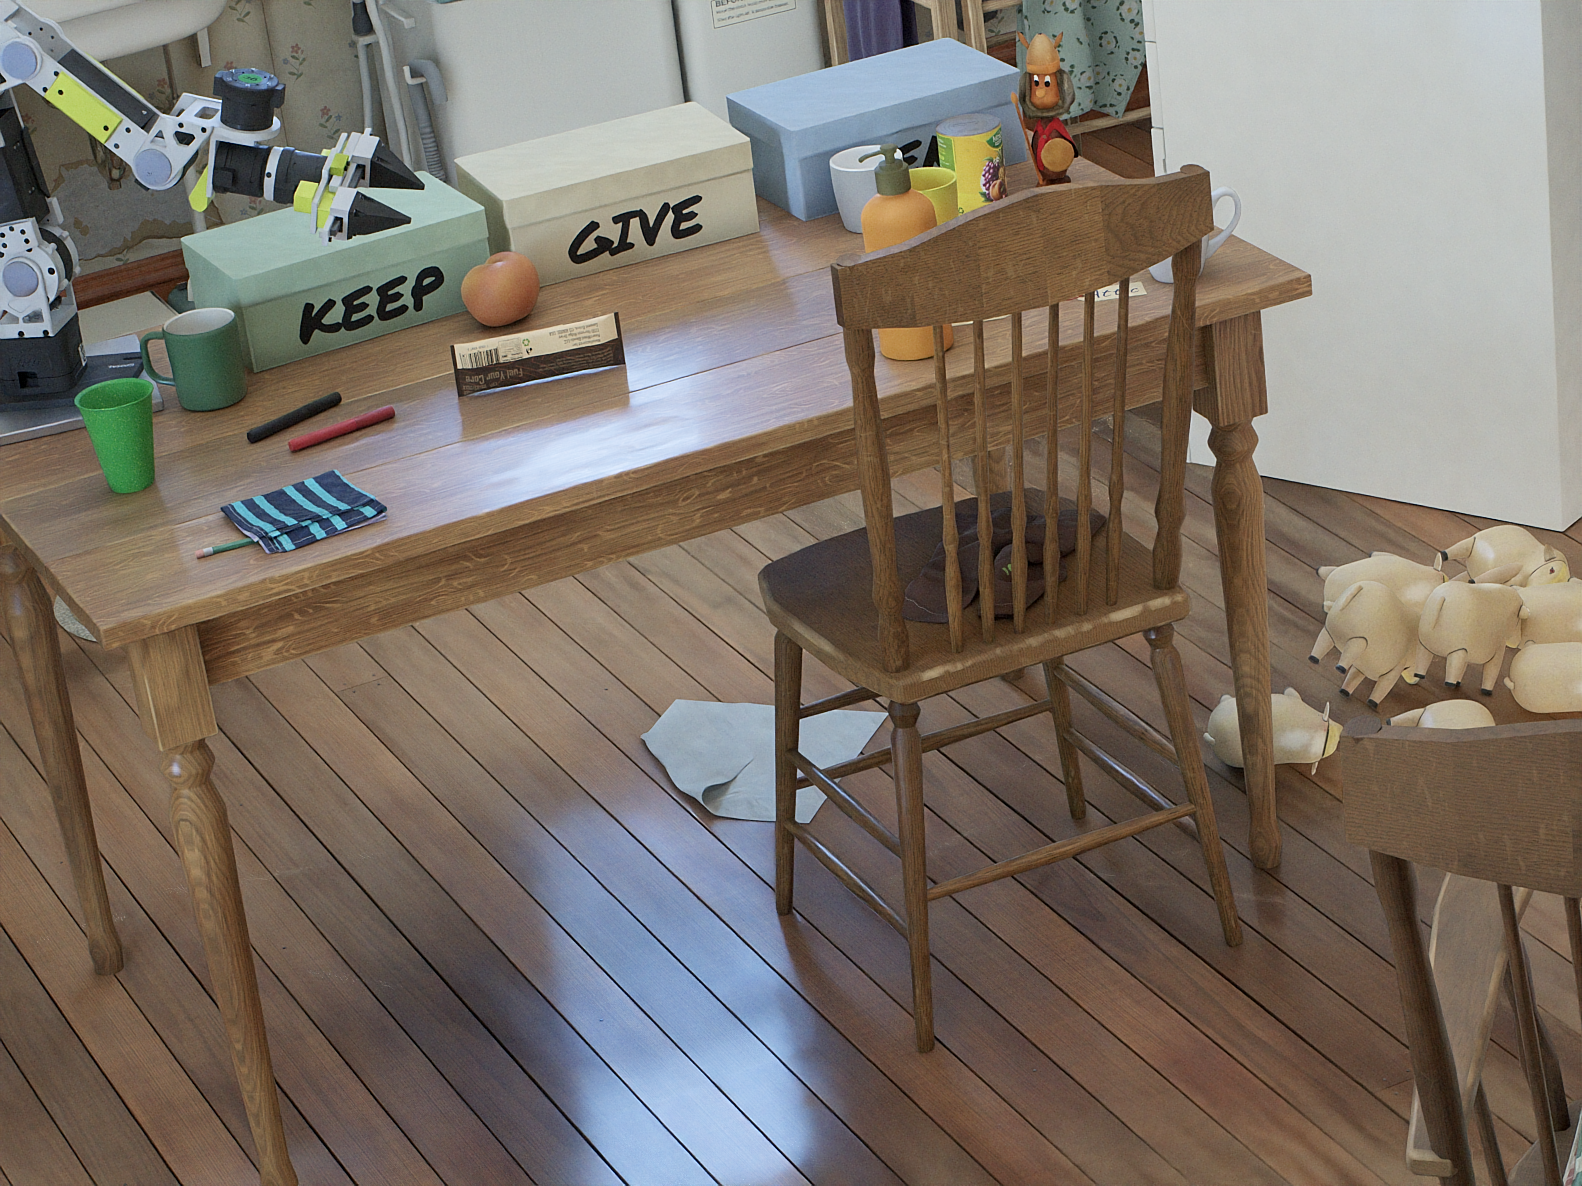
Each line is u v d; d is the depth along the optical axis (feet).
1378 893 10.010
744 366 14.856
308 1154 15.237
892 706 14.956
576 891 16.797
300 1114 15.530
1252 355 15.346
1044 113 15.996
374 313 15.424
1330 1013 15.460
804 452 14.676
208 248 15.395
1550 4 17.717
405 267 15.413
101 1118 15.590
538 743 17.987
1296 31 18.420
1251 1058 15.236
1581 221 18.393
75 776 16.102
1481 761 9.542
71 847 16.249
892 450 14.848
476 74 20.958
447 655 18.850
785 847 16.292
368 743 18.143
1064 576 15.353
